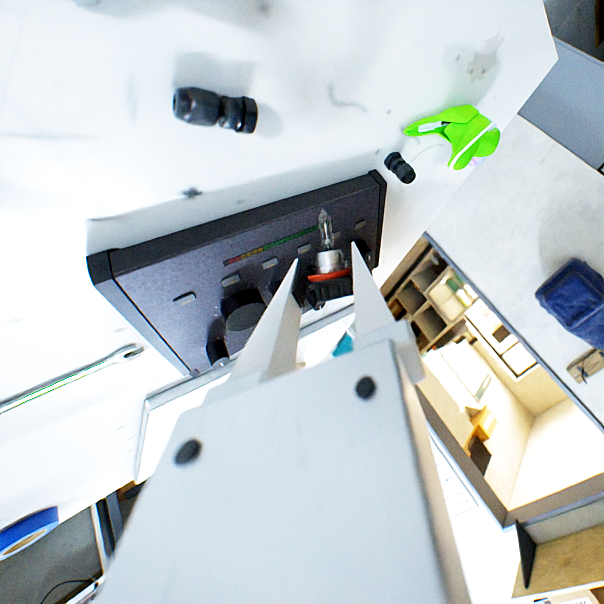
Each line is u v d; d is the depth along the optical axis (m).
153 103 0.116
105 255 0.139
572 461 2.865
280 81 0.148
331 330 0.495
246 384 0.094
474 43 0.234
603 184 1.284
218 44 0.118
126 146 0.119
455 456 1.775
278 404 0.072
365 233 0.270
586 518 1.329
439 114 0.272
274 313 0.130
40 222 0.114
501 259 1.568
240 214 0.185
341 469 0.057
